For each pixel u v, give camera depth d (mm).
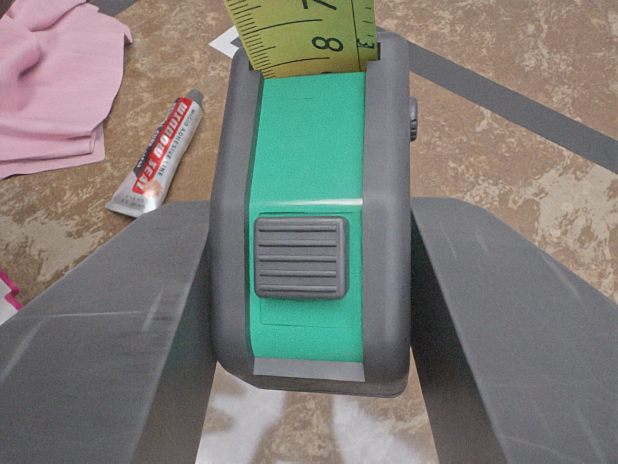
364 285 77
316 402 258
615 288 296
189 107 336
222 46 400
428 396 80
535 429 51
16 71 337
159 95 371
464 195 329
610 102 377
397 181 77
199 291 79
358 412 256
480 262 77
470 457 58
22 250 301
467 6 435
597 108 374
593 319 65
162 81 379
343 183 82
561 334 63
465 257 78
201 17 419
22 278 291
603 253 308
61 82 369
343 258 75
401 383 85
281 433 250
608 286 297
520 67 396
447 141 353
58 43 364
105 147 344
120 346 63
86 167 334
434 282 75
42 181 328
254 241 78
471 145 352
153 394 56
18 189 324
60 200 320
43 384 58
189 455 71
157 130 328
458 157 346
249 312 84
